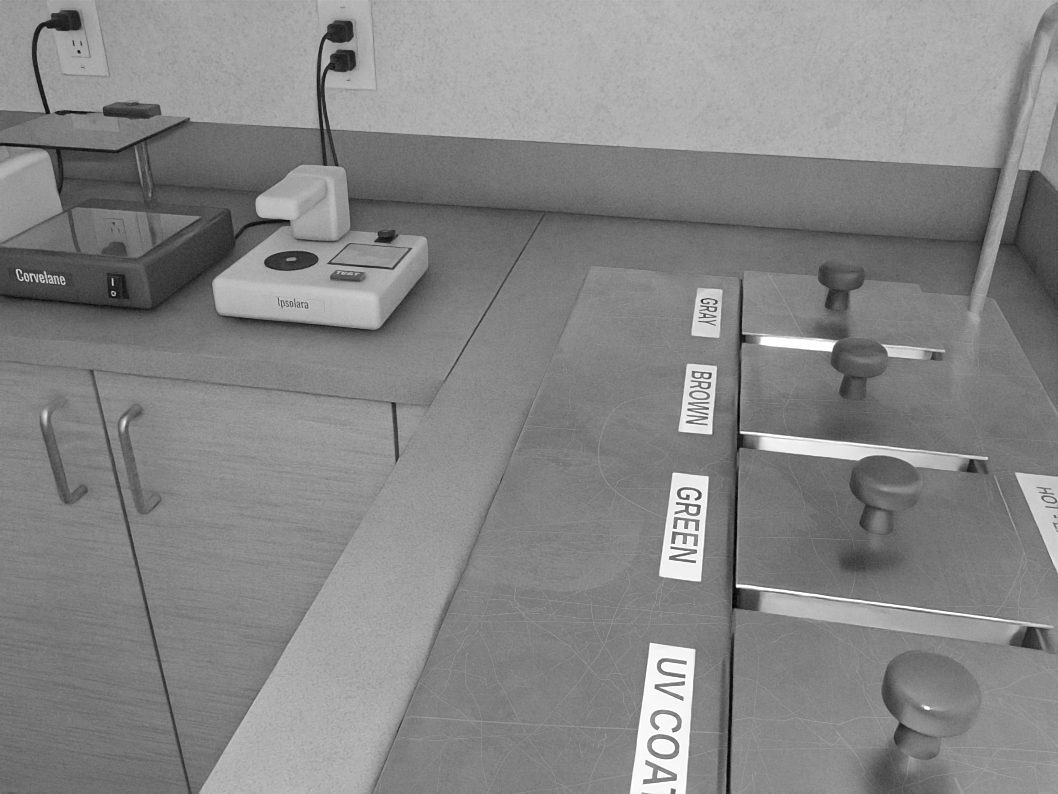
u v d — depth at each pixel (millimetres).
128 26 1425
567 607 411
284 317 1055
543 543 450
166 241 1125
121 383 1067
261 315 1059
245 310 1060
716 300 701
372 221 1378
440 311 1104
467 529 743
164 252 1100
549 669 379
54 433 1120
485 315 1095
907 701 313
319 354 1005
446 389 940
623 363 613
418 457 832
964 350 633
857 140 1299
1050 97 1229
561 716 359
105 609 1244
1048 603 416
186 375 1018
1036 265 1215
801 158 1315
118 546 1186
